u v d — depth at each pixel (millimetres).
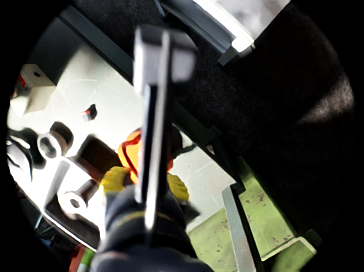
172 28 726
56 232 1315
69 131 370
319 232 1063
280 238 334
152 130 59
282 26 676
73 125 364
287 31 681
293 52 709
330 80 727
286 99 786
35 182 440
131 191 90
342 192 933
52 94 343
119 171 154
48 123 368
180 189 141
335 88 736
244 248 224
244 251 220
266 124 837
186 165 372
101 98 338
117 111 344
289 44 700
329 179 909
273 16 301
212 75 782
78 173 404
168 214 82
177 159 369
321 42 671
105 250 52
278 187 953
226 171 371
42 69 325
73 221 457
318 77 732
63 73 325
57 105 351
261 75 761
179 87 64
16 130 386
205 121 859
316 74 729
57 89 338
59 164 350
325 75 723
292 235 316
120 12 715
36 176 431
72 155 370
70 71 323
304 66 724
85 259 1033
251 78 770
